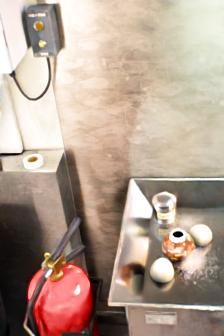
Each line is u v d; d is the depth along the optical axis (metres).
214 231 1.556
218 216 1.611
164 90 1.507
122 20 1.402
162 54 1.442
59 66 1.511
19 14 1.368
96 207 1.814
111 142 1.642
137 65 1.473
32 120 1.638
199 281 1.398
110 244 1.910
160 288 1.392
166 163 1.660
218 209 1.639
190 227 1.583
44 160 1.634
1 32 1.247
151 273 1.411
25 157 1.626
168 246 1.433
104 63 1.485
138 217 1.594
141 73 1.486
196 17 1.367
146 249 1.520
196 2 1.344
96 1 1.382
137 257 1.467
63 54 1.487
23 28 1.398
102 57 1.475
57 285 1.364
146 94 1.524
